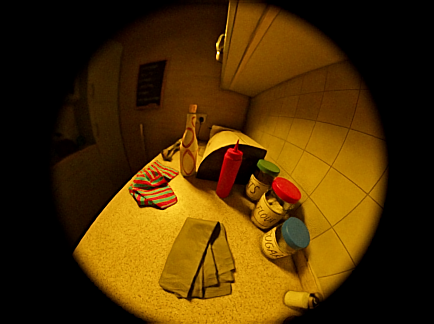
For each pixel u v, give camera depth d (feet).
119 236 0.321
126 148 2.916
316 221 0.366
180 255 0.379
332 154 0.336
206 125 2.671
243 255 0.474
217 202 0.933
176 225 0.611
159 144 2.946
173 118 2.489
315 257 0.224
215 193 1.046
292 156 0.786
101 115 1.269
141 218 0.541
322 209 0.352
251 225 0.731
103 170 1.826
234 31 0.246
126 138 2.665
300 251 0.359
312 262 0.220
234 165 0.768
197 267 0.323
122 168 2.927
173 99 2.150
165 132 2.723
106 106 1.326
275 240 0.411
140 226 0.480
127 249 0.283
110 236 0.274
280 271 0.315
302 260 0.294
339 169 0.276
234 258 0.452
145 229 0.479
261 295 0.183
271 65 0.581
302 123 0.628
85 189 0.991
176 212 0.719
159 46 0.972
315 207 0.418
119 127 2.298
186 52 1.289
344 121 0.206
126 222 0.443
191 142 0.988
